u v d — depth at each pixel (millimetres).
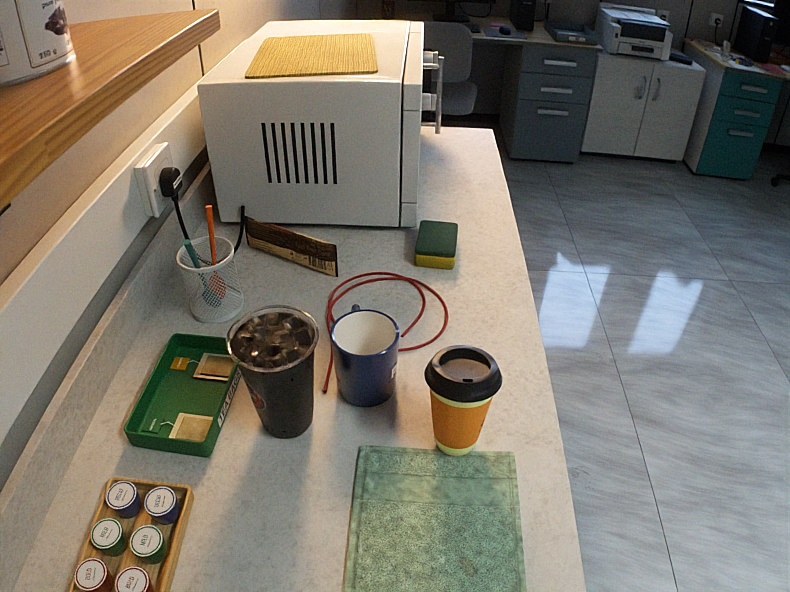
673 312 2157
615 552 1374
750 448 1612
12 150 241
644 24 2766
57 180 586
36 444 521
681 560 1336
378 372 619
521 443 619
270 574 496
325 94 805
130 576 454
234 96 814
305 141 857
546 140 3089
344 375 630
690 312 2156
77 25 497
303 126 840
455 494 564
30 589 459
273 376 535
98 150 670
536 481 579
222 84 802
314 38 993
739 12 2997
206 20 473
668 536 1398
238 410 656
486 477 580
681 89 2918
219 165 892
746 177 3091
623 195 2927
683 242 2570
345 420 647
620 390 1837
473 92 2859
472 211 1018
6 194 238
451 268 874
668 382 1858
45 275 532
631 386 1849
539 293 2253
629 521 1446
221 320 777
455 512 548
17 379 487
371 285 846
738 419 1710
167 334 759
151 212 757
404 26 1090
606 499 1508
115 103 336
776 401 1762
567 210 2782
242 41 1214
